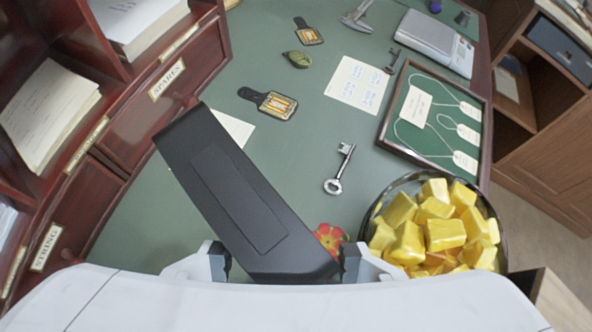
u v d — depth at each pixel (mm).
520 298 71
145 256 261
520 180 1081
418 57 432
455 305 75
